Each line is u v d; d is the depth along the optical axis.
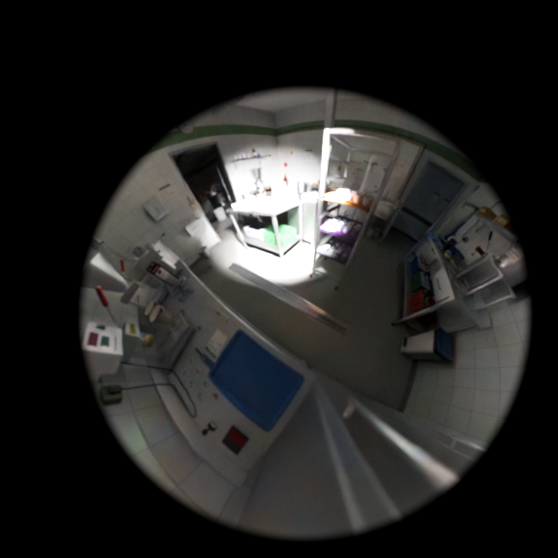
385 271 1.724
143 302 0.521
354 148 0.367
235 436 0.287
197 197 2.714
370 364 1.111
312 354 1.164
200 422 0.295
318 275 1.607
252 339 0.452
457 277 0.559
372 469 0.059
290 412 0.364
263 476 0.187
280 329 1.271
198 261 1.811
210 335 0.482
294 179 1.996
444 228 0.998
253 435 0.308
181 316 0.466
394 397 0.932
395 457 0.082
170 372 0.368
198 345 0.456
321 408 0.304
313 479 0.090
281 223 1.785
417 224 2.035
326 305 1.406
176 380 0.361
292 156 1.397
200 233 1.342
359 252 1.902
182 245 1.316
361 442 0.119
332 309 1.384
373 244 2.083
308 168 1.608
